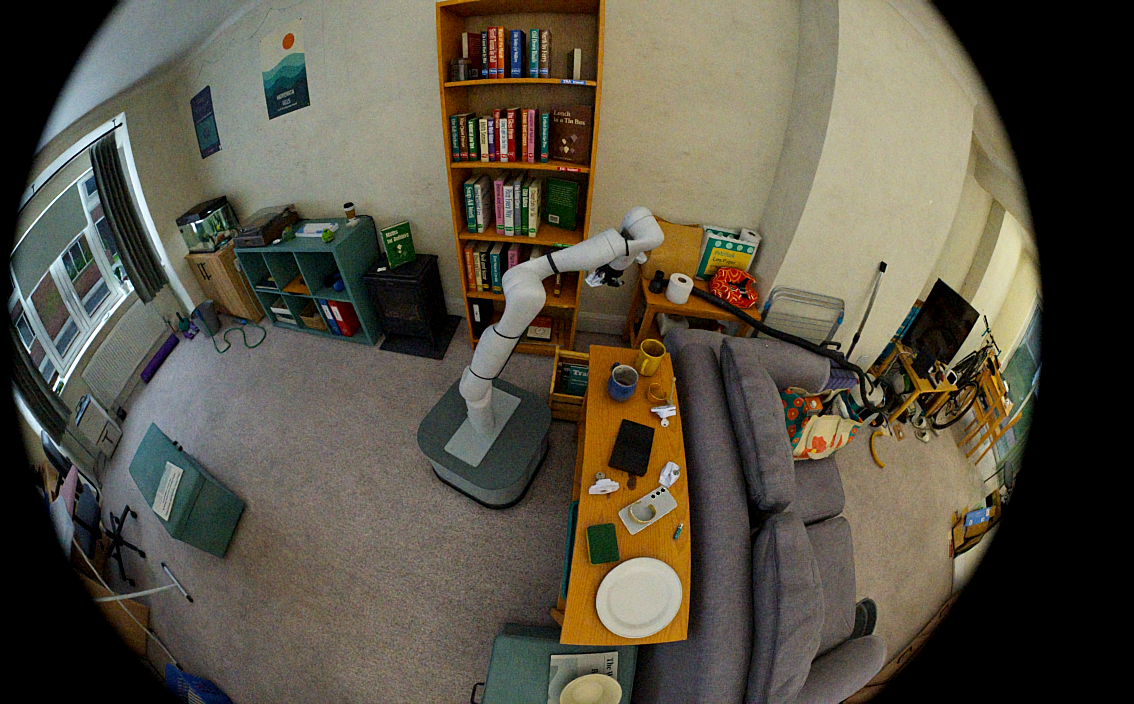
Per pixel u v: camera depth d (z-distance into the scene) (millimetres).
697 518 627
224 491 899
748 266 1373
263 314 2143
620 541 596
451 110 1074
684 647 399
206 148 1417
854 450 1165
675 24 827
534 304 699
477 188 1276
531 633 655
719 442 707
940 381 886
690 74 968
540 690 425
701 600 450
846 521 607
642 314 1894
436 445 1136
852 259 996
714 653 309
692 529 634
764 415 671
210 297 1986
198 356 1758
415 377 1751
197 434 1250
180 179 1448
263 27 854
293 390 1624
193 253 1688
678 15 793
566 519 1173
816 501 709
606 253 667
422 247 1838
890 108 460
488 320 1928
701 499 638
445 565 1006
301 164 1526
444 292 2052
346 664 574
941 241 637
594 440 807
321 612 738
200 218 1426
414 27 984
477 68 1023
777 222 1170
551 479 1318
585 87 1101
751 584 417
